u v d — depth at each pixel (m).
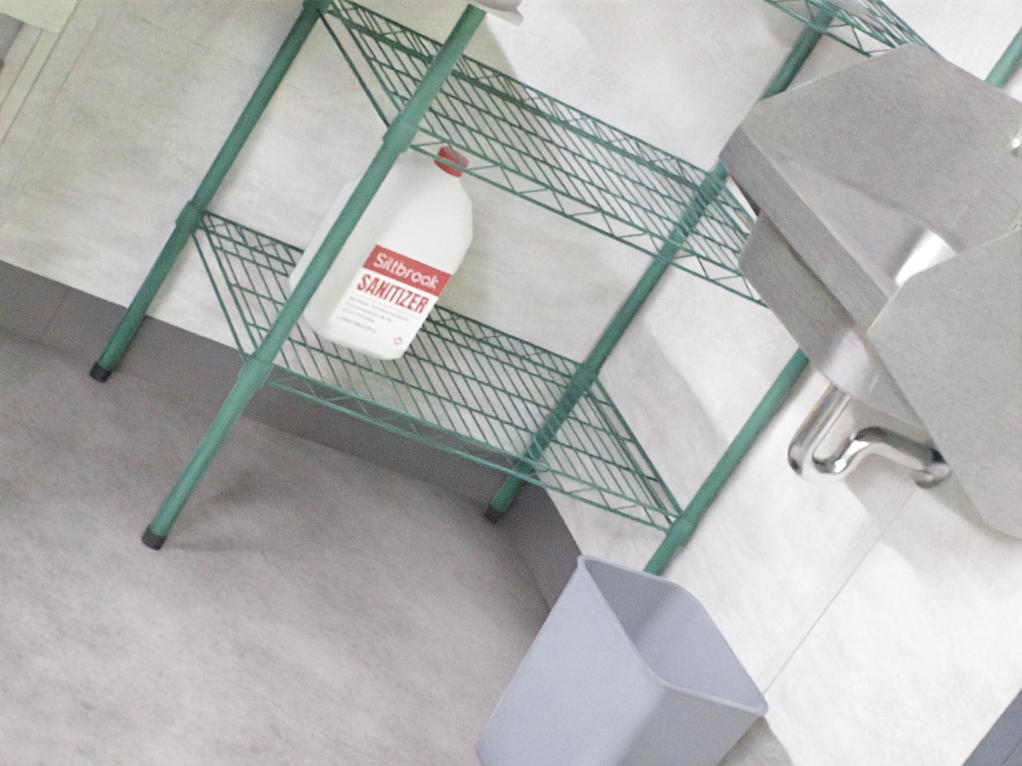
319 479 3.500
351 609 3.203
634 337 3.625
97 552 2.946
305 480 3.469
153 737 2.663
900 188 2.997
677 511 3.323
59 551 2.896
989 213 3.006
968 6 3.224
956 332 2.584
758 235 2.840
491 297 3.568
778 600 3.146
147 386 3.438
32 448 3.080
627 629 3.087
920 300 2.543
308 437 3.592
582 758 2.866
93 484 3.091
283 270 3.427
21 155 3.198
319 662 3.028
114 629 2.813
